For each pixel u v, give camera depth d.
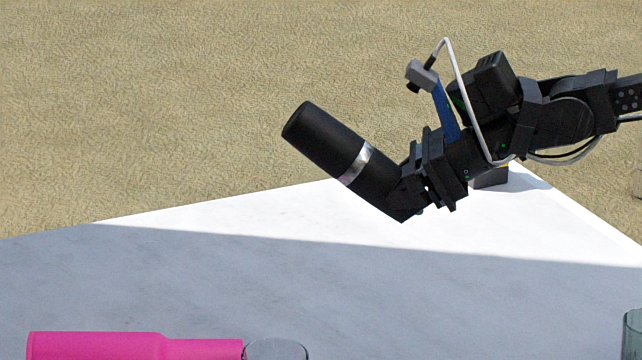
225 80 4.828
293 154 4.285
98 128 4.420
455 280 2.084
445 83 4.865
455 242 2.194
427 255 2.152
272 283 2.059
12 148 4.263
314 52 5.108
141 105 4.602
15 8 5.455
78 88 4.721
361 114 4.589
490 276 2.098
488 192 2.361
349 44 5.197
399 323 1.967
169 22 5.360
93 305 1.987
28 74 4.824
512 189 2.375
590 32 5.402
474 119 1.569
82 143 4.312
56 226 3.808
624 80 1.598
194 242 2.167
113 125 4.446
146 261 2.108
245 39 5.212
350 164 1.660
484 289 2.062
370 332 1.943
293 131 1.652
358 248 2.166
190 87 4.760
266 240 2.181
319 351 1.895
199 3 5.579
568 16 5.570
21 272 2.066
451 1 5.700
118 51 5.056
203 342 1.751
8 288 2.023
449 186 1.643
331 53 5.104
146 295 2.016
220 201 2.300
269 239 2.184
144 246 2.151
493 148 1.633
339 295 2.033
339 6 5.598
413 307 2.008
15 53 5.005
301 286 2.054
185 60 4.993
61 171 4.125
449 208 1.643
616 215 3.972
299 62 5.010
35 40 5.134
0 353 1.867
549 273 2.112
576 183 4.157
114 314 1.966
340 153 1.656
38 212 3.881
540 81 1.647
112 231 2.192
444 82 4.874
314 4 5.611
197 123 4.481
